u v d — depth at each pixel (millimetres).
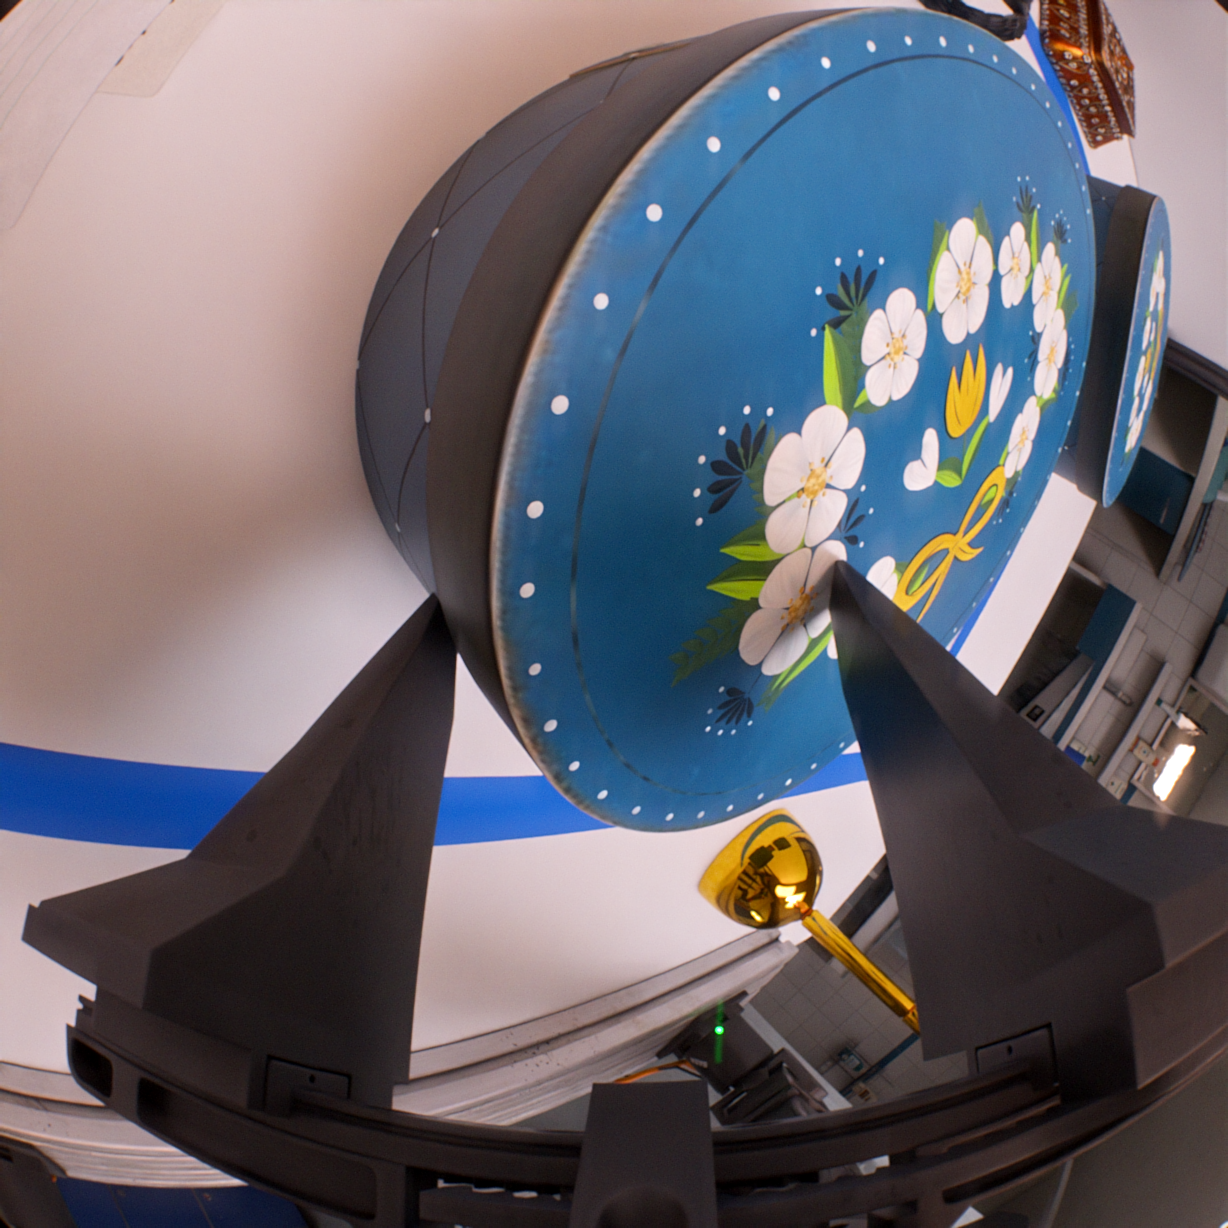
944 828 68
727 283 57
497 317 55
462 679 160
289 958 55
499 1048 297
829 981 2567
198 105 54
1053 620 2173
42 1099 97
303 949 58
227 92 56
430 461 69
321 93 67
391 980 77
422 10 65
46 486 73
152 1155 127
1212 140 152
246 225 75
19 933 96
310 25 56
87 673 94
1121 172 262
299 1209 982
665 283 53
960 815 63
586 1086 375
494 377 55
